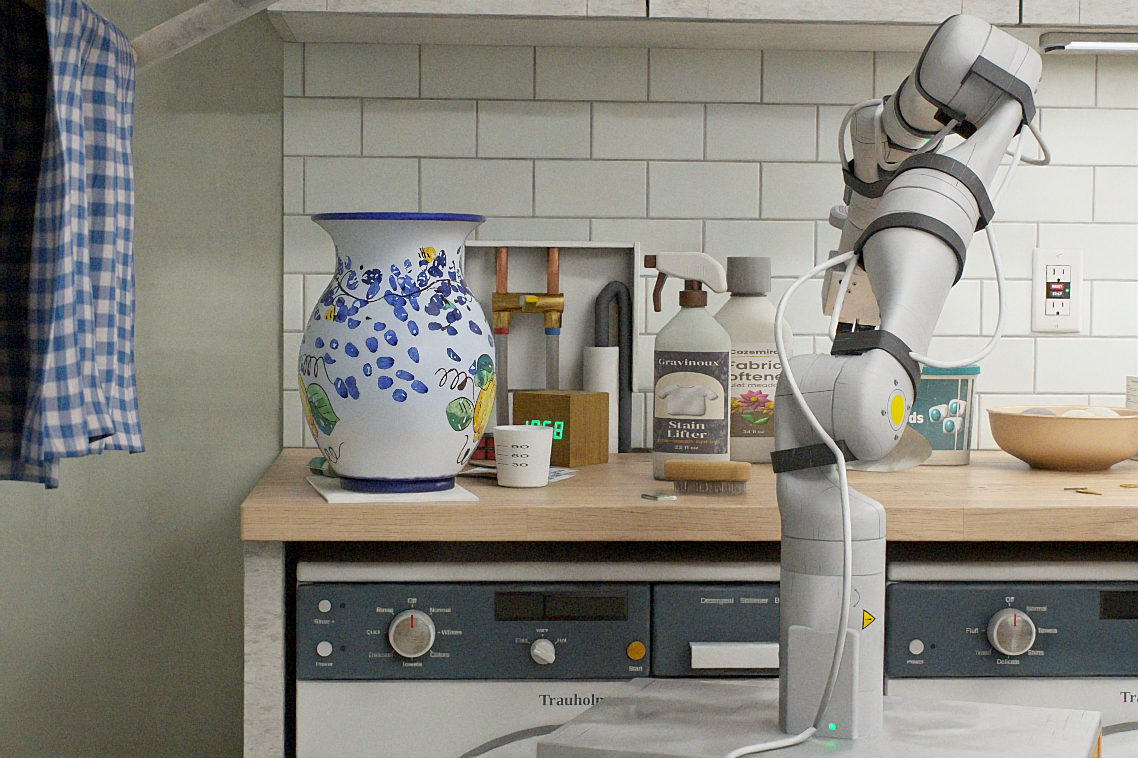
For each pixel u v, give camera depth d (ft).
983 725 6.132
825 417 5.908
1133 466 8.704
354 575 7.336
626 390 9.148
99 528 9.181
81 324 3.770
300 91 9.106
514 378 9.217
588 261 9.209
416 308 7.228
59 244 3.367
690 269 7.934
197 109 9.107
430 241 7.302
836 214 8.197
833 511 5.929
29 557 9.168
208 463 9.196
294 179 9.126
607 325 9.132
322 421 7.314
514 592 7.361
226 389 9.183
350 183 9.143
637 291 9.086
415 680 7.385
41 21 3.887
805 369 5.991
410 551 7.619
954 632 7.476
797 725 5.984
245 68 9.111
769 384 8.674
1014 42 6.646
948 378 8.624
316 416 7.335
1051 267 9.347
